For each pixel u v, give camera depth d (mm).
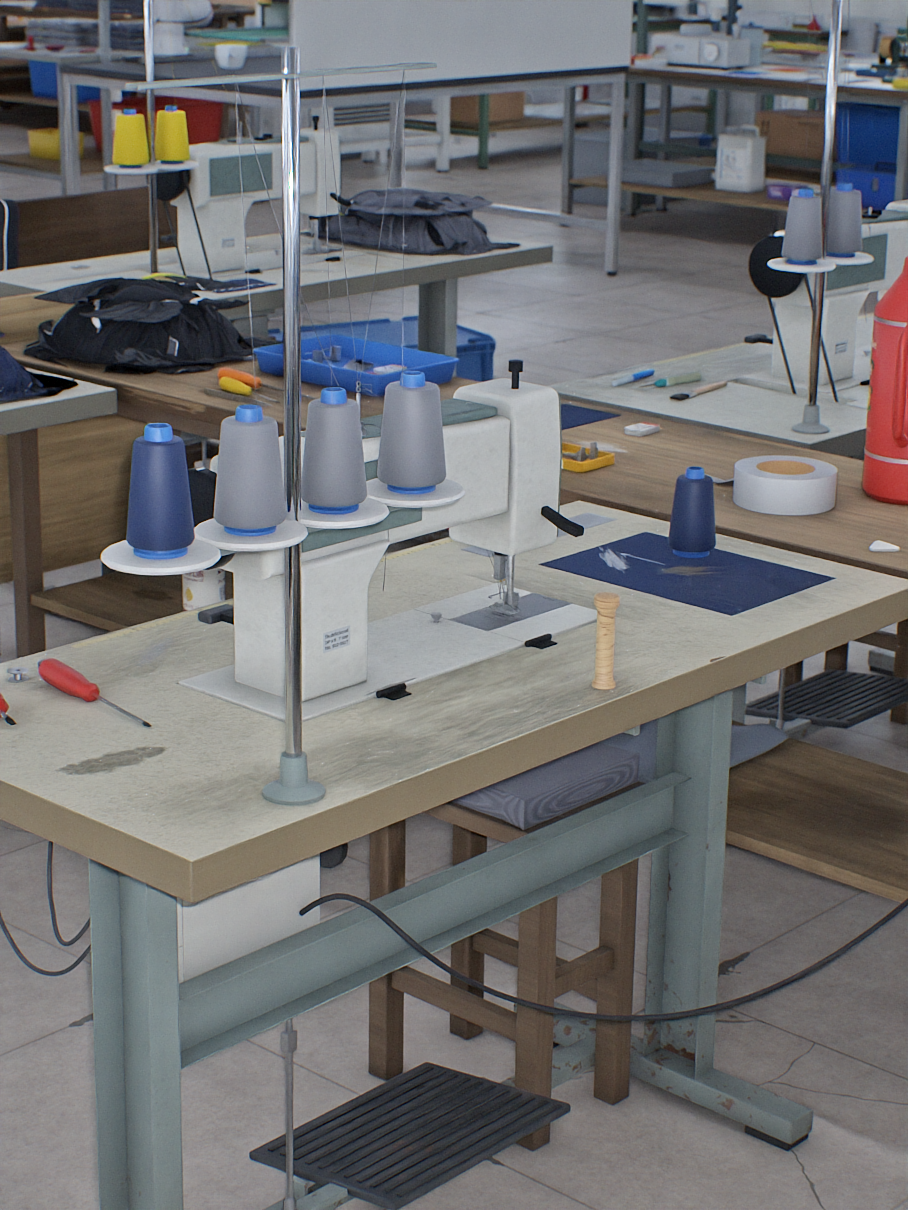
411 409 2211
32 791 2225
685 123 14637
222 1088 3201
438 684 2534
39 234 5671
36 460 4280
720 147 10497
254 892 2525
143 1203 2503
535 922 2963
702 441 3627
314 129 5203
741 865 3945
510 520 2666
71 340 4165
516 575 2927
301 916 2590
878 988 3519
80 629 5096
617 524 3162
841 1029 3393
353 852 3971
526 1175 3001
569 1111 2936
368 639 2667
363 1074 3245
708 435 3665
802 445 3633
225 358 4114
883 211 4183
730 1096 3113
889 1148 3079
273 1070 3251
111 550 2041
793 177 10852
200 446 6082
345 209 5497
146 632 2688
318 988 2631
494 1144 2838
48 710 2437
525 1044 3022
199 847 2106
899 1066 3290
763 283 3946
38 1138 3069
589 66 9177
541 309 8856
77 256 5771
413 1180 2763
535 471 2672
